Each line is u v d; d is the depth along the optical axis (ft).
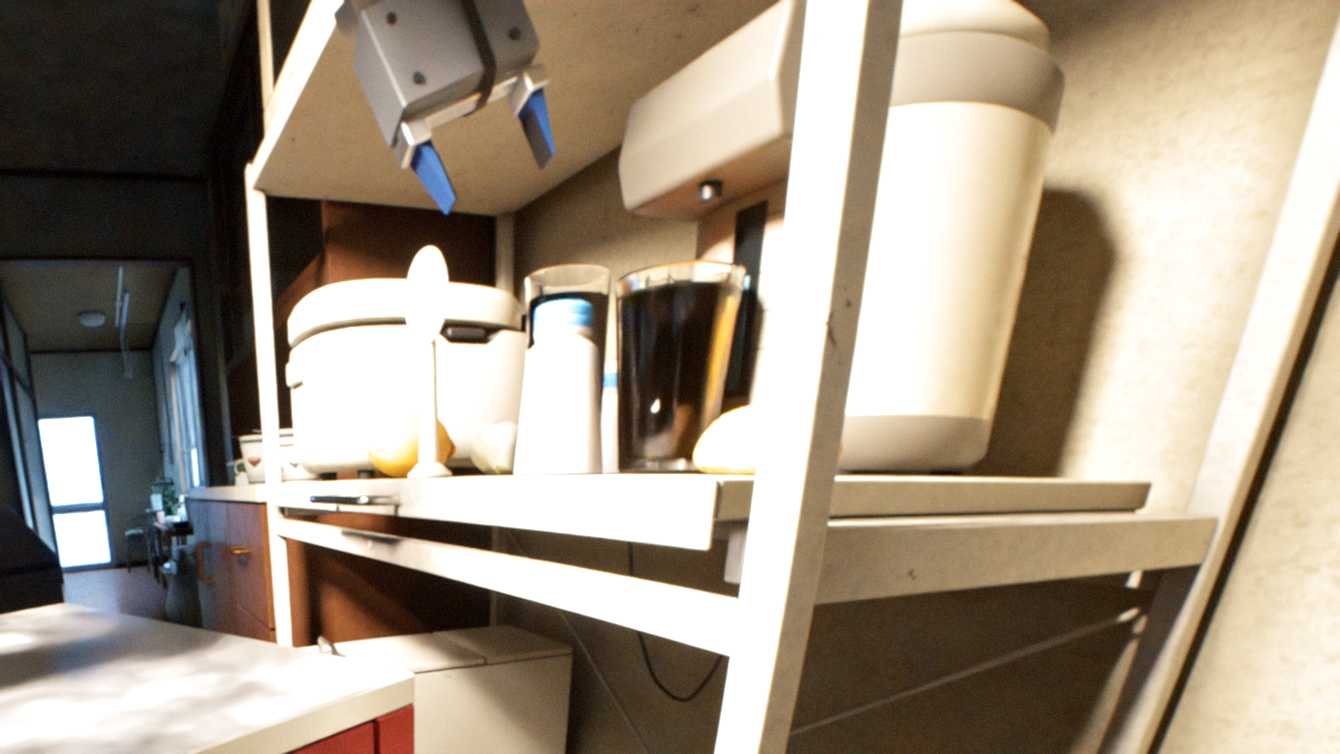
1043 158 1.105
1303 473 1.139
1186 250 1.230
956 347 1.177
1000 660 1.645
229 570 5.060
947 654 1.851
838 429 0.768
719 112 1.107
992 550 0.960
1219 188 1.165
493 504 1.425
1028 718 1.675
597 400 1.416
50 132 8.733
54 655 1.310
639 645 3.122
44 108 8.130
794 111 1.030
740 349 1.366
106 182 10.151
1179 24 1.159
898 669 1.997
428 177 1.305
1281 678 1.213
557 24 1.801
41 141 8.948
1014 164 1.073
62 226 10.180
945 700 1.876
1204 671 1.326
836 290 0.701
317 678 1.064
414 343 2.448
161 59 7.336
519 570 1.421
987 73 1.004
